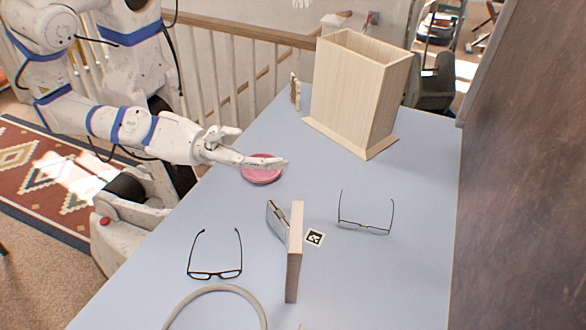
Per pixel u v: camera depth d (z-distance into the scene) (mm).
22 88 774
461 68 3525
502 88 857
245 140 1146
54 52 712
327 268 794
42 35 644
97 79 2187
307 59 2556
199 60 2973
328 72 1072
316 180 1014
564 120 470
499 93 872
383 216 920
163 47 3046
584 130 410
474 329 557
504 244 546
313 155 1101
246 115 3143
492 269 563
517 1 977
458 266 761
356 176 1034
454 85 1981
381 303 735
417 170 1066
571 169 413
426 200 970
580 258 342
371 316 712
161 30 942
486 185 743
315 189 986
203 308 711
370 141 1087
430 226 900
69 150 2299
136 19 846
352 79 1010
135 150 1077
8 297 1523
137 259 792
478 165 863
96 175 2129
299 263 623
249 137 1159
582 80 452
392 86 993
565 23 569
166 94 1090
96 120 768
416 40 4037
